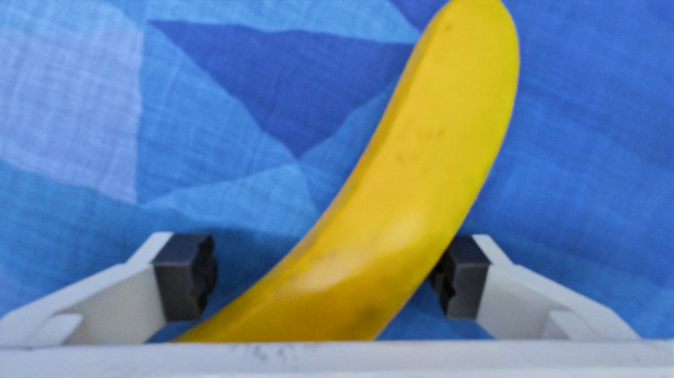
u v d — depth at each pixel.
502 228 0.108
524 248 0.109
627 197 0.109
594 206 0.109
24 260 0.101
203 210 0.102
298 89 0.101
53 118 0.098
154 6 0.097
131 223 0.102
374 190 0.076
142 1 0.096
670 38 0.105
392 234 0.075
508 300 0.080
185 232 0.103
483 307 0.087
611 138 0.107
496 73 0.076
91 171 0.100
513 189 0.107
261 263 0.105
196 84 0.099
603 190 0.108
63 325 0.059
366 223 0.076
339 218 0.078
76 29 0.096
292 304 0.076
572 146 0.107
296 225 0.104
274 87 0.100
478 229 0.107
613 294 0.112
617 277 0.111
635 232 0.110
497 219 0.107
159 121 0.099
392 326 0.109
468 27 0.077
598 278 0.111
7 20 0.095
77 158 0.099
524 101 0.105
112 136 0.099
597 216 0.109
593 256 0.110
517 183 0.107
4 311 0.102
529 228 0.108
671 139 0.108
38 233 0.100
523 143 0.106
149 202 0.101
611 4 0.103
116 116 0.099
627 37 0.104
